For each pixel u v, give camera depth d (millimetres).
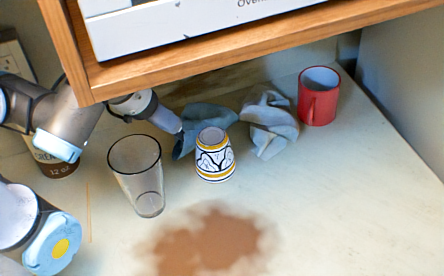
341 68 1114
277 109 990
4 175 972
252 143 979
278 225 845
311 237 825
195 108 1014
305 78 987
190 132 904
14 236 609
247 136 993
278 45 514
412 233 815
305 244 816
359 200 867
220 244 829
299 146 964
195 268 802
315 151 952
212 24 488
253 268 794
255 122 1000
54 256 663
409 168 907
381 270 775
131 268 811
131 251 833
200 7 470
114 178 945
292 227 841
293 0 501
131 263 817
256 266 796
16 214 605
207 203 888
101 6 435
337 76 957
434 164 944
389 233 818
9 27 840
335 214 852
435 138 916
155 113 763
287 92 1073
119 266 815
